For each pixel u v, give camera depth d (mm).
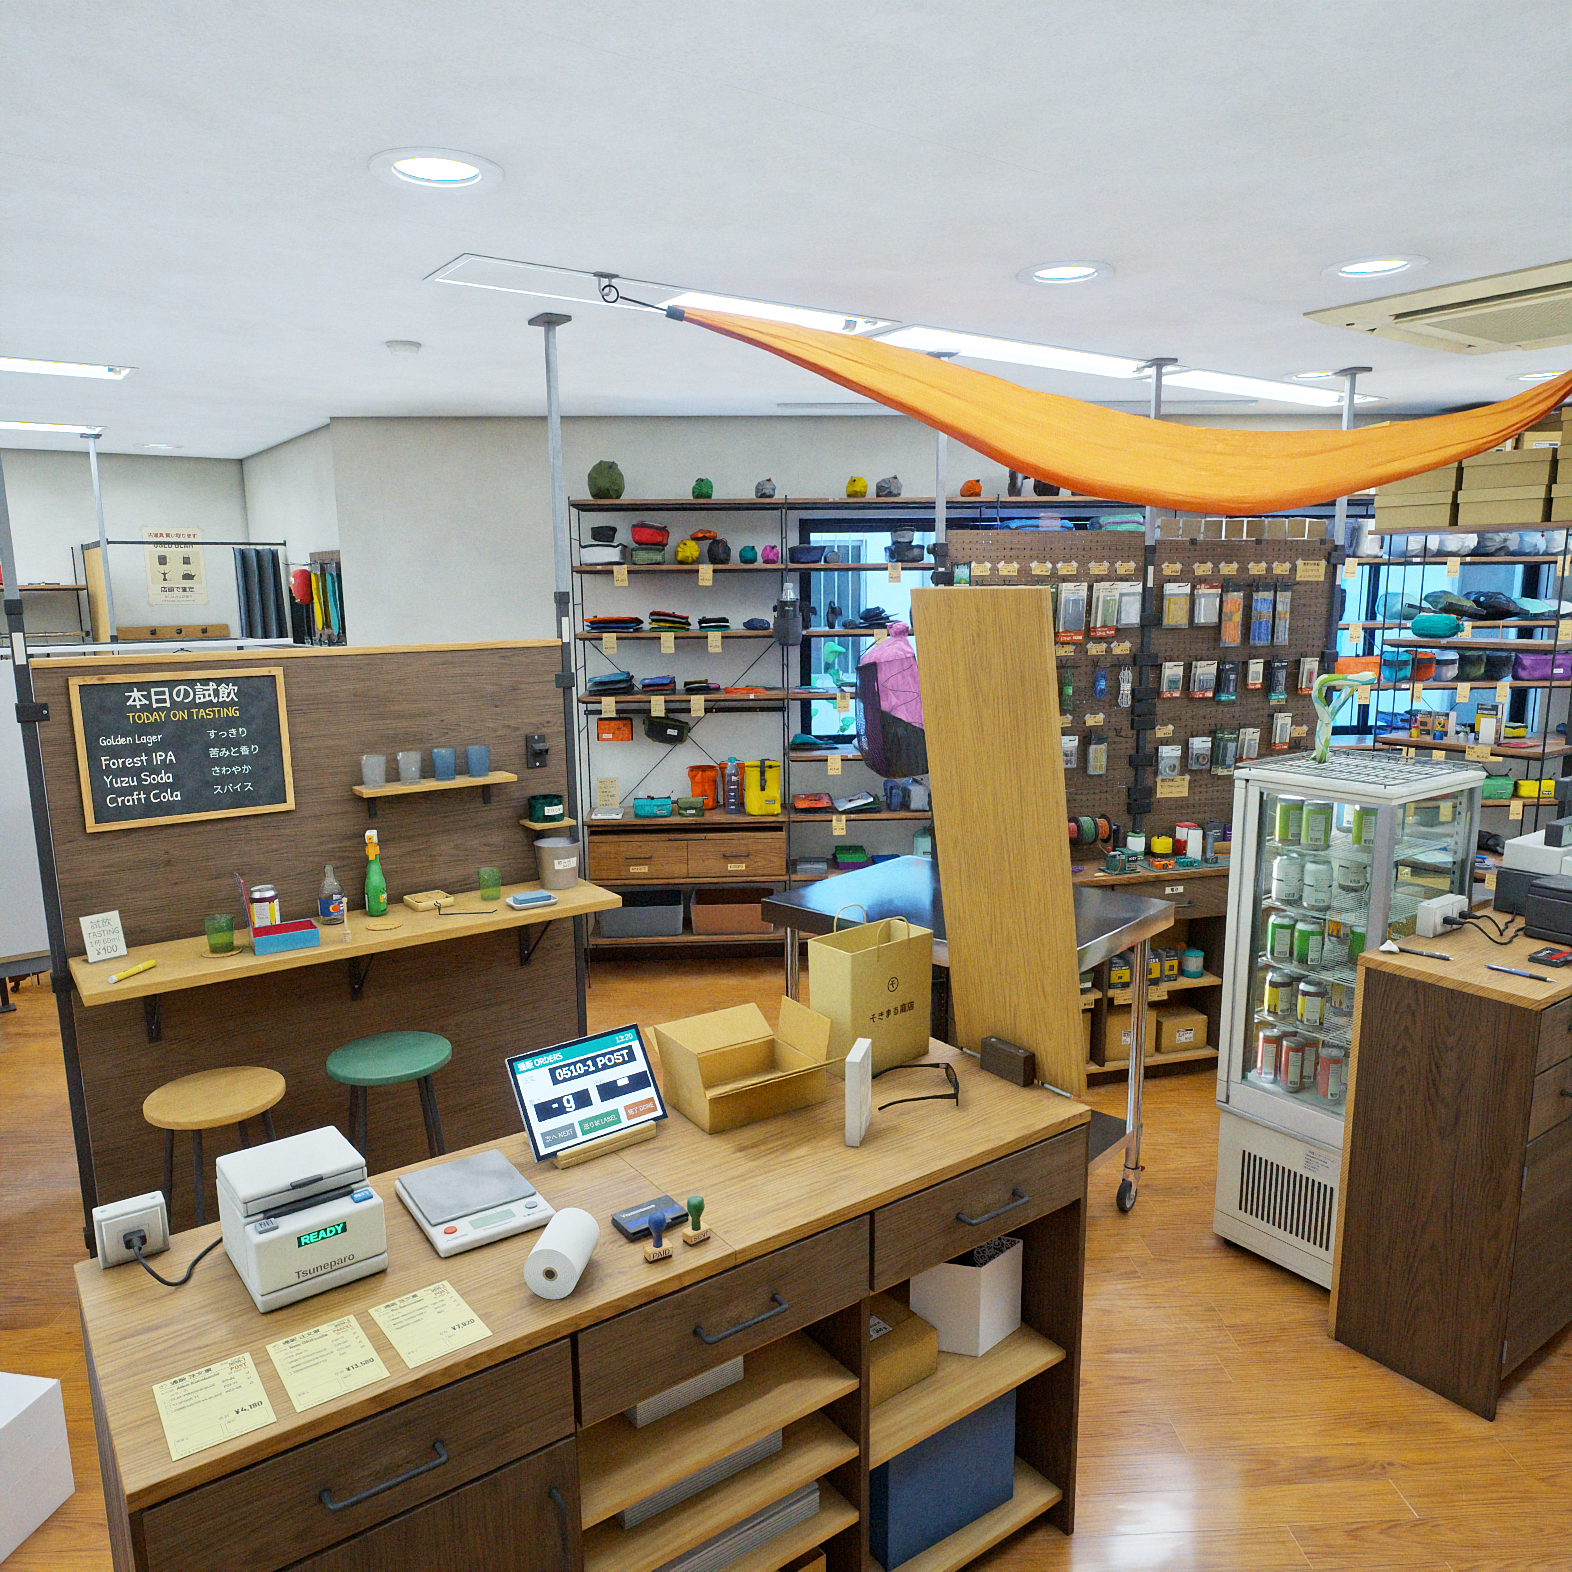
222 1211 1620
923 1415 2000
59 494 6271
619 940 5238
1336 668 5259
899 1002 2236
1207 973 4281
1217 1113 3965
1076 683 4136
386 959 3233
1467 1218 2496
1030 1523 2238
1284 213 2397
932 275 2854
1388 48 1653
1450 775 2860
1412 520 3945
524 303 3094
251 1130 3086
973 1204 1921
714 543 5042
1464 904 2793
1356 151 2052
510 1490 1479
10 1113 4063
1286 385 4609
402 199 2252
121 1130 2903
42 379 4133
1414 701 5249
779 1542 1838
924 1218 1856
